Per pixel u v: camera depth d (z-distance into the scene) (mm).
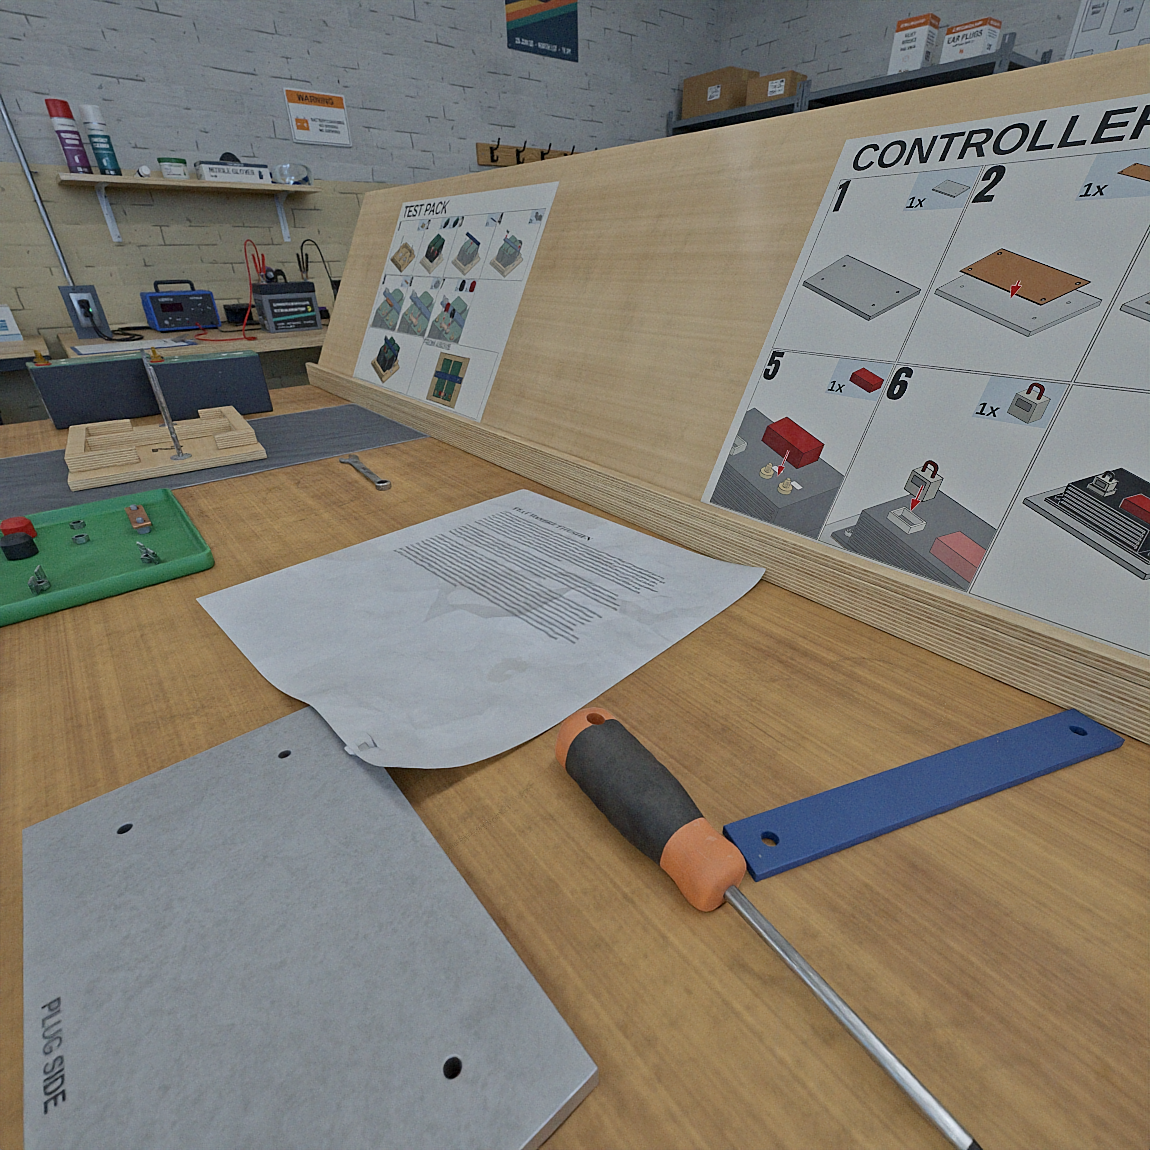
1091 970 213
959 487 381
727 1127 177
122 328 2333
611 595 442
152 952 210
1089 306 349
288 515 590
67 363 875
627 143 3580
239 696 350
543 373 685
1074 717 316
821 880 244
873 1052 184
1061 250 362
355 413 952
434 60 2787
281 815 259
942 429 392
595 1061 191
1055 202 367
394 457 751
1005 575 358
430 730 318
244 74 2388
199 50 2284
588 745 270
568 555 501
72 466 668
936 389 398
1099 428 338
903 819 262
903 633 386
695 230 559
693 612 420
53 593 430
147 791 272
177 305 2288
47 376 862
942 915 231
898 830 264
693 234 560
